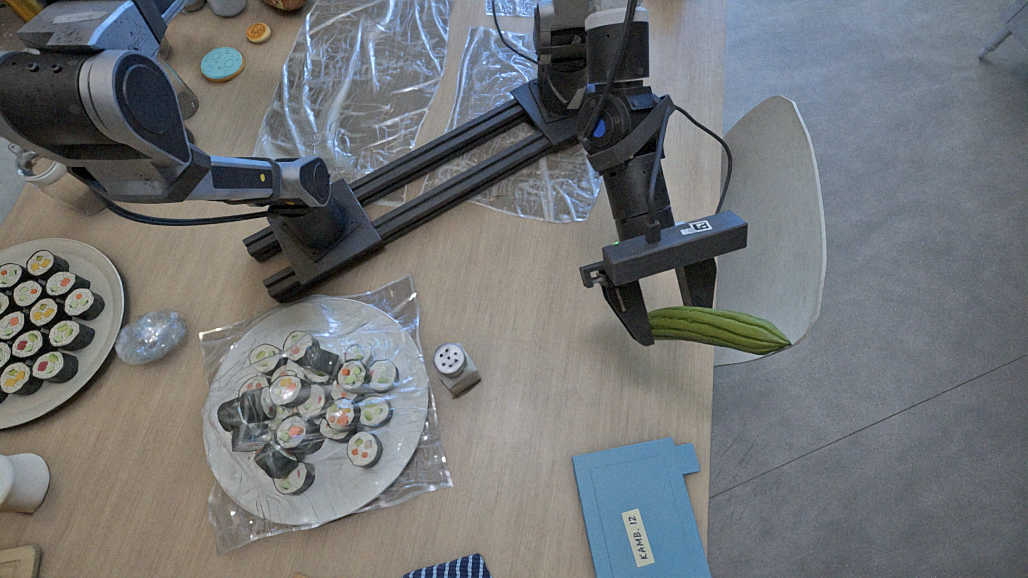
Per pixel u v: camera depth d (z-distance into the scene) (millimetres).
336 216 711
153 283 761
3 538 639
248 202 558
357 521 641
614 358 712
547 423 682
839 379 1456
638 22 444
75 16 337
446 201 774
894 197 1667
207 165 407
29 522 645
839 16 1954
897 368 1466
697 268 510
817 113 1791
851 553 1298
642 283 752
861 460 1377
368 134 854
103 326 728
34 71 319
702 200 801
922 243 1606
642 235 453
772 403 1434
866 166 1711
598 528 625
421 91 885
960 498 1341
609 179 492
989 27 1925
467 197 799
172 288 758
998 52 1881
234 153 843
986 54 1851
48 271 733
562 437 675
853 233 1622
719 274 967
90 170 380
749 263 872
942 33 1917
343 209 754
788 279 760
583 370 707
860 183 1687
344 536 635
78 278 733
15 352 690
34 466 653
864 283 1560
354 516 643
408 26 940
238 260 773
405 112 869
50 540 638
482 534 634
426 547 630
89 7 346
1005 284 1554
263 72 905
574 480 656
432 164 814
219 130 860
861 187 1682
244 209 805
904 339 1496
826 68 1863
